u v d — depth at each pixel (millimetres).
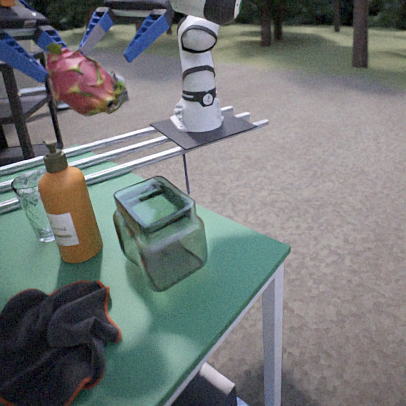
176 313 437
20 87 4606
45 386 323
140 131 1083
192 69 1017
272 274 536
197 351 382
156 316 430
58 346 365
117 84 404
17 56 354
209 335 405
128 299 455
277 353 670
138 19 497
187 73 1018
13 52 351
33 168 845
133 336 397
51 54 386
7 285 459
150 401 320
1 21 362
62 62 381
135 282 489
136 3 466
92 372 332
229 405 676
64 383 325
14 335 377
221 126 1120
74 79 375
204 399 649
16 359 346
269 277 527
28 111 2101
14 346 355
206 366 725
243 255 561
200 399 649
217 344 432
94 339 363
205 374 705
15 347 354
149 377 346
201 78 1031
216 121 1105
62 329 349
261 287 506
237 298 468
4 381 322
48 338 354
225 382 688
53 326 356
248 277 510
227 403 664
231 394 675
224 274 516
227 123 1149
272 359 668
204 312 441
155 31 447
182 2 614
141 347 382
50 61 380
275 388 710
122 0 471
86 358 344
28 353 352
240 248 579
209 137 1025
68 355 351
